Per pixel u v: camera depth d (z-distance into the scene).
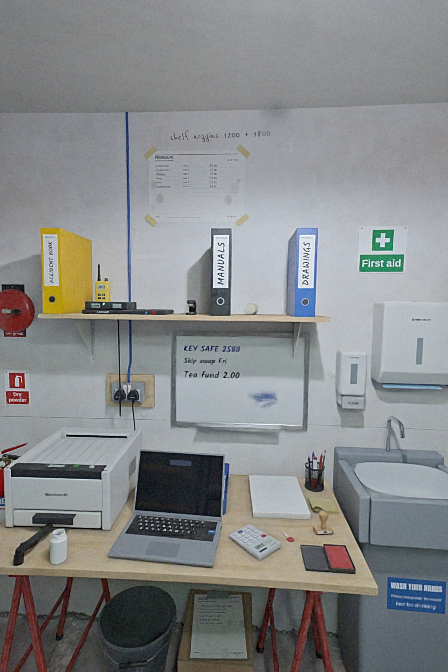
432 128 1.578
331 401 1.704
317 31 1.163
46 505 1.321
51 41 1.225
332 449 1.723
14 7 1.094
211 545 1.220
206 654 1.441
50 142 1.686
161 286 1.710
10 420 1.814
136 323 1.732
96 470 1.301
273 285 1.676
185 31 1.166
